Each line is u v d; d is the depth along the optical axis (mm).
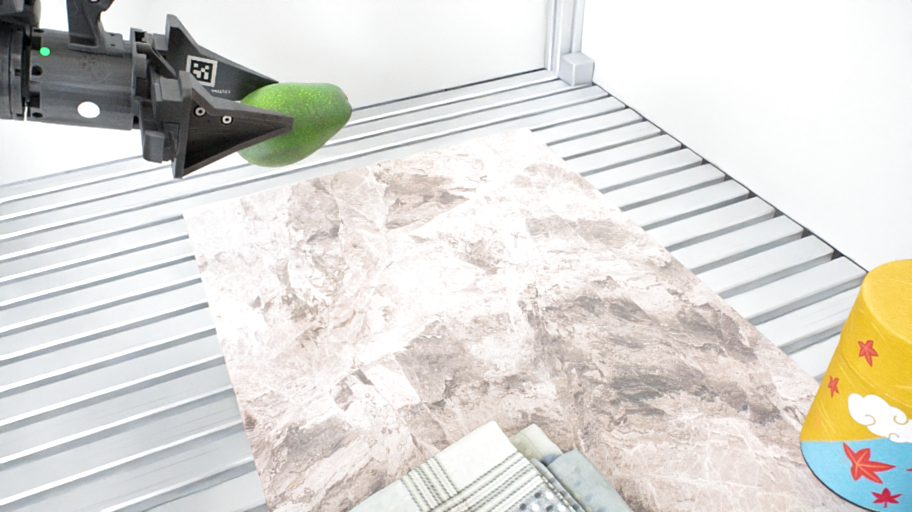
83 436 447
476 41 799
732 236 591
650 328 505
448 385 468
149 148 408
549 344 495
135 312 532
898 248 523
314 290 544
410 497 373
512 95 801
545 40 836
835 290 546
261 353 494
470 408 453
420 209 626
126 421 454
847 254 566
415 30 761
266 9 685
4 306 545
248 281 554
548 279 549
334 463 422
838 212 563
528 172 670
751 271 555
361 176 670
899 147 501
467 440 399
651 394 459
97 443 440
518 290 540
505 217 614
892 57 487
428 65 791
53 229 625
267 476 416
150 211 635
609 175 667
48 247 599
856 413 367
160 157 412
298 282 552
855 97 521
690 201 632
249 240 595
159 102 416
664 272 553
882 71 497
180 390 472
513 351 491
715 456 421
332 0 707
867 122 518
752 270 556
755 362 478
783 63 572
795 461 417
